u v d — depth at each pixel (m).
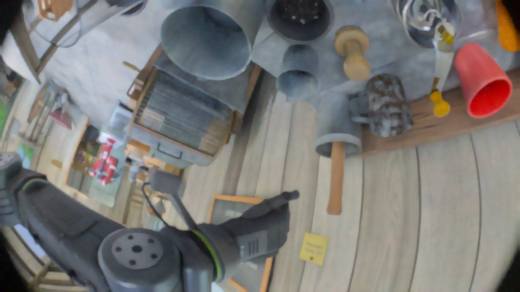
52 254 0.069
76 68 1.617
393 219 0.297
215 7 0.130
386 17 0.182
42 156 2.282
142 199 4.080
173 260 0.102
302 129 0.632
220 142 0.762
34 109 1.610
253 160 0.794
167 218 1.603
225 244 0.145
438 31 0.107
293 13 0.194
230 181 0.879
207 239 0.143
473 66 0.126
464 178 0.198
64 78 1.857
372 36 0.221
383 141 0.348
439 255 0.182
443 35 0.105
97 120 3.624
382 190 0.344
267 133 0.792
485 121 0.158
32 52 0.356
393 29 0.195
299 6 0.183
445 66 0.130
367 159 0.404
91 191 3.160
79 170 4.406
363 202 0.369
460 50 0.152
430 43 0.150
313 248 0.412
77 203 0.119
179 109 0.895
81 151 4.423
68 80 1.917
